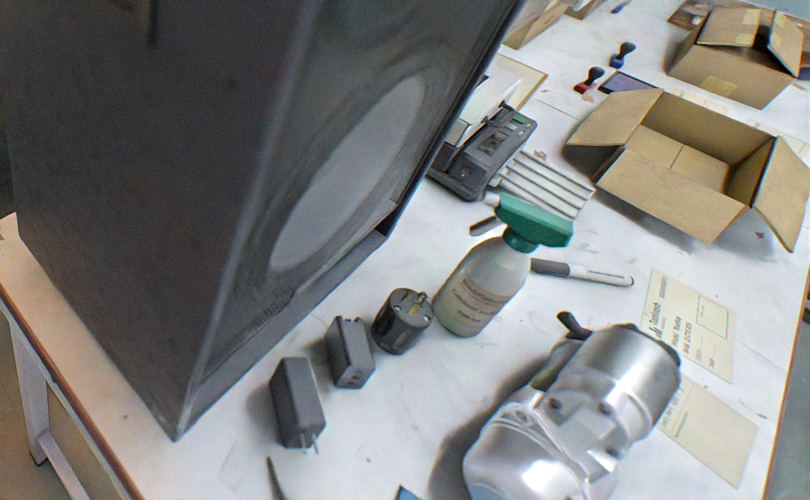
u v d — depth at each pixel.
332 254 0.577
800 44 1.192
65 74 0.418
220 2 0.257
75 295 0.601
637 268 0.793
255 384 0.620
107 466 0.634
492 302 0.632
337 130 0.376
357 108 0.378
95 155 0.428
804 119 1.131
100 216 0.464
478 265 0.628
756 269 0.810
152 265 0.419
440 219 0.838
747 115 1.127
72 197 0.500
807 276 0.807
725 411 0.640
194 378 0.440
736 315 0.744
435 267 0.766
